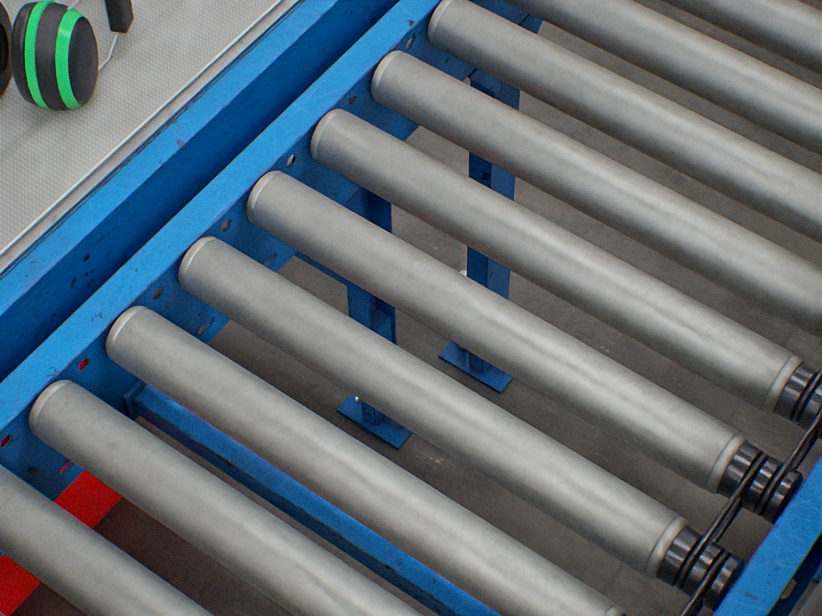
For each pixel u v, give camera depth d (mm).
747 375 1211
